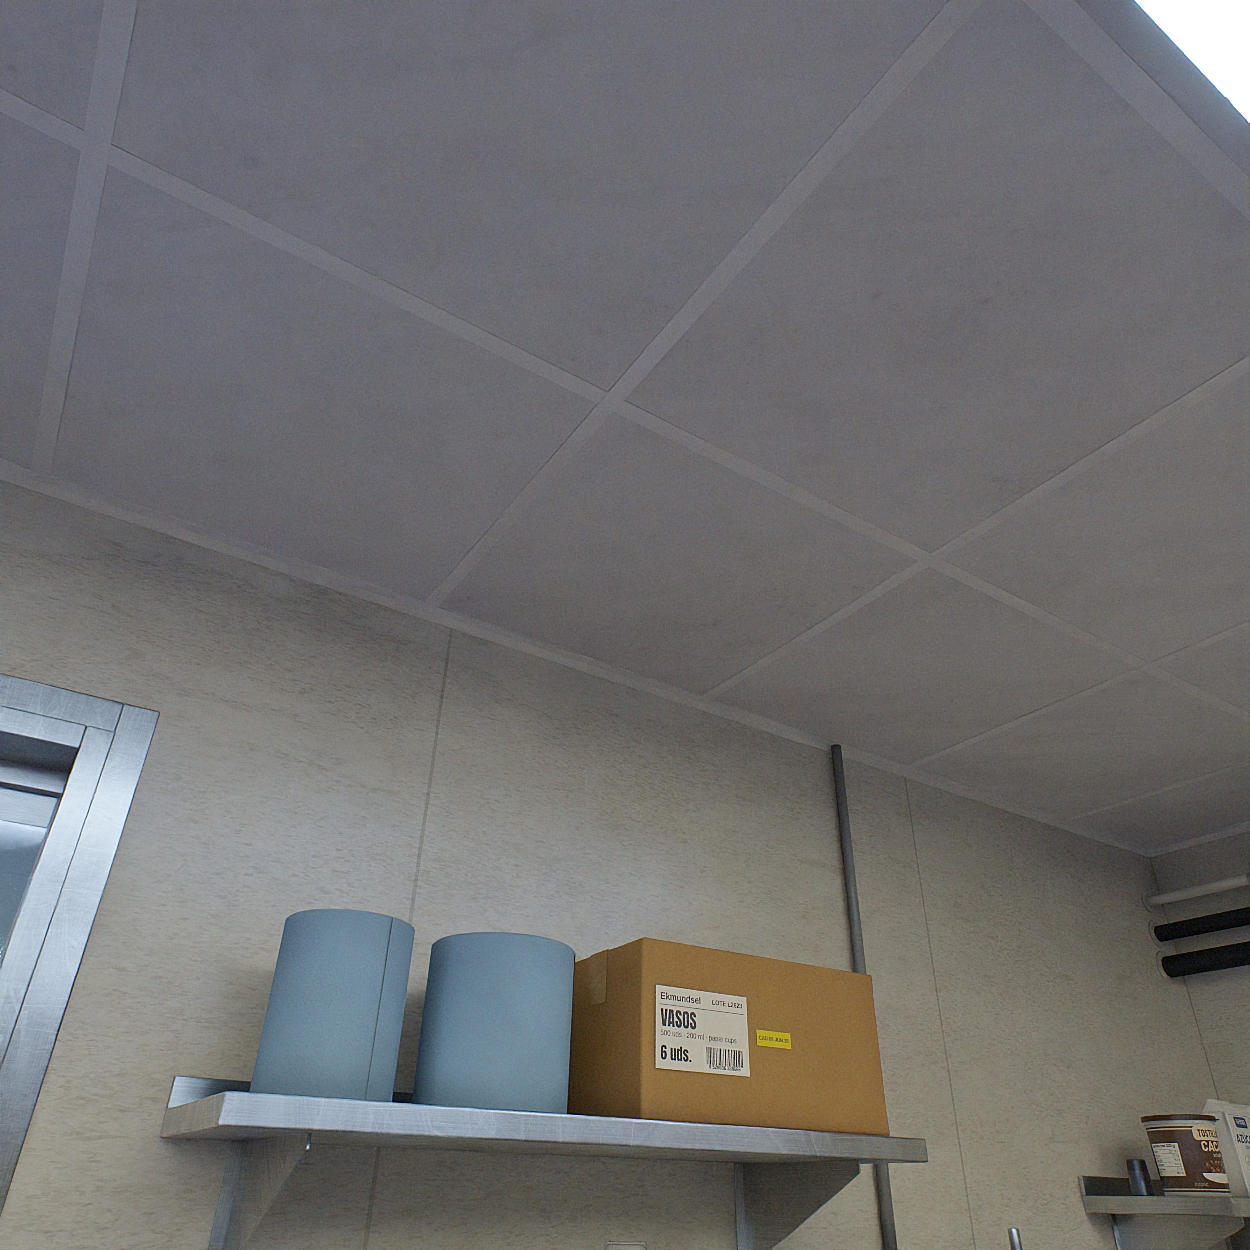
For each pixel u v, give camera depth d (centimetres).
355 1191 116.7
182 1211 106.2
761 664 175.1
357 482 132.6
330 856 133.2
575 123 87.7
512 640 168.4
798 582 152.1
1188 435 121.6
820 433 122.5
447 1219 121.2
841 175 91.7
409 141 89.5
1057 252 98.6
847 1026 135.5
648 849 165.3
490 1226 123.7
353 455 127.8
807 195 93.3
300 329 109.2
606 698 175.2
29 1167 100.5
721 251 99.3
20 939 107.8
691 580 152.1
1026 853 229.3
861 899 189.9
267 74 84.3
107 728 123.4
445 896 140.3
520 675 166.2
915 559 145.8
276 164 91.7
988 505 134.5
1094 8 78.5
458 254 100.1
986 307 104.8
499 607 160.1
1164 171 90.7
